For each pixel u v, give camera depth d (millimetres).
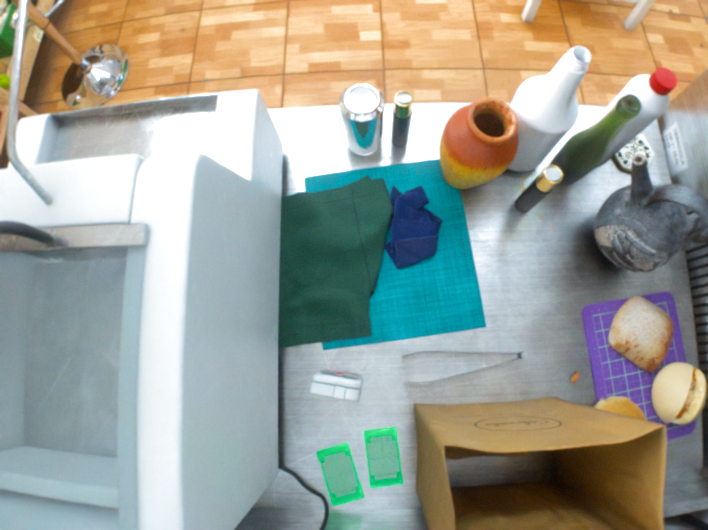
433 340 607
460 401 588
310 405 595
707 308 576
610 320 600
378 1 1801
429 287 621
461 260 627
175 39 1806
